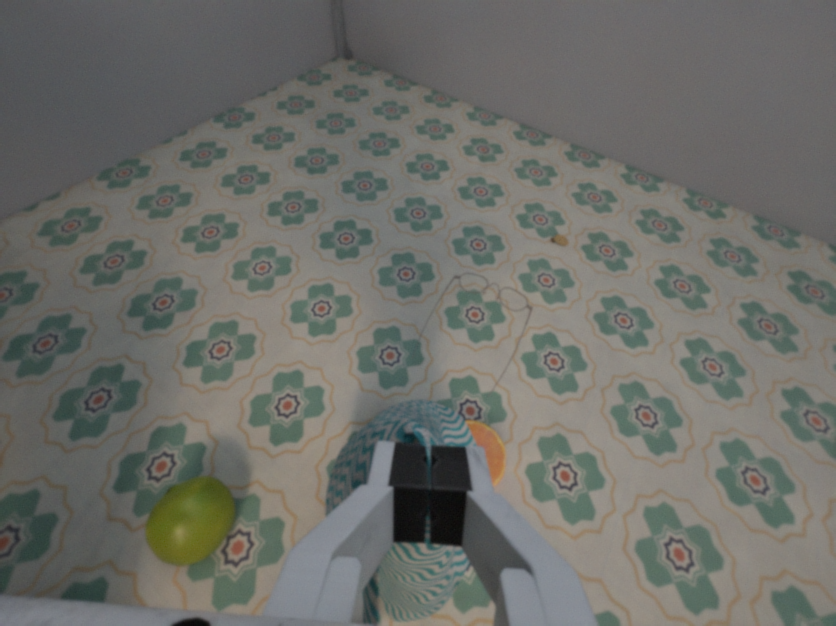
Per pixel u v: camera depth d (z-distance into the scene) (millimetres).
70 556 303
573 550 324
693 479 364
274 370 408
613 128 649
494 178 636
